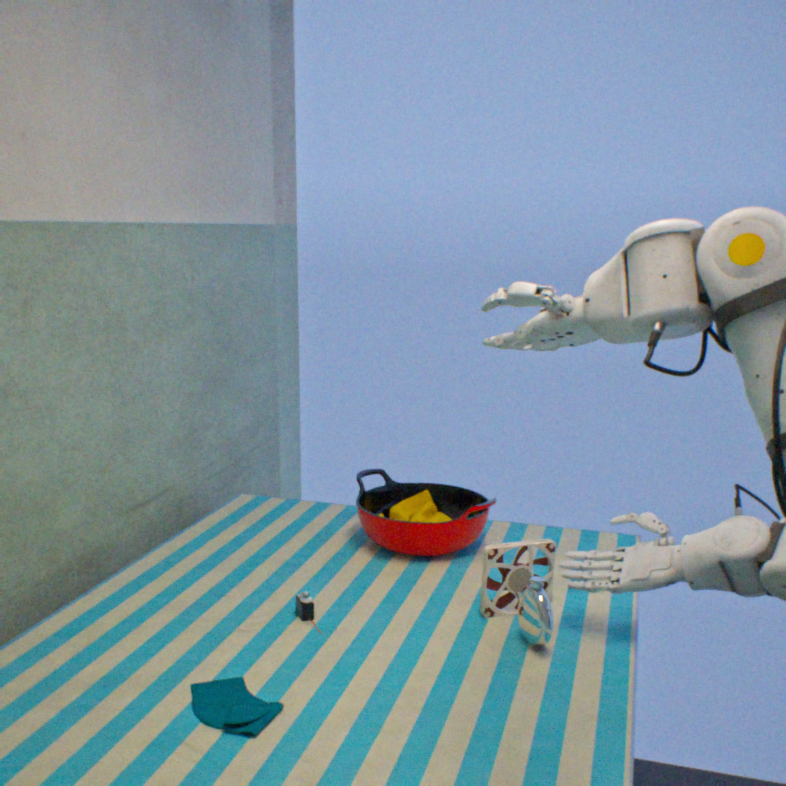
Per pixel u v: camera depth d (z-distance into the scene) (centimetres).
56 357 140.0
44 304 135.9
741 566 114.8
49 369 138.6
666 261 79.1
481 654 125.7
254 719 105.9
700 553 117.6
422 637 130.6
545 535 174.8
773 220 74.6
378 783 96.3
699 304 78.4
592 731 106.8
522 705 112.4
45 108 131.5
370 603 142.1
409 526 154.8
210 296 187.4
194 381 184.5
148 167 159.6
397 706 111.8
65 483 145.6
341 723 107.8
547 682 118.2
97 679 117.3
